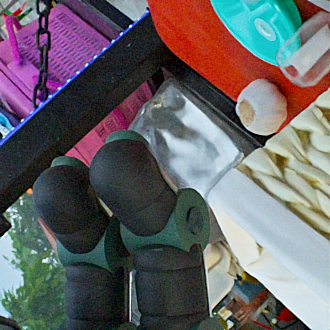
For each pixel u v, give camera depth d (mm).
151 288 98
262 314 3002
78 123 762
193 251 100
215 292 1327
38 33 902
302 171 327
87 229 101
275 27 386
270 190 326
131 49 786
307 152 336
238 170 335
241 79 573
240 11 409
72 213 98
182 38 615
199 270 100
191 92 823
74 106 767
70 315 105
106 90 767
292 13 380
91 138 943
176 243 98
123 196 93
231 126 796
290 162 335
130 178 92
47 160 766
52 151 761
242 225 320
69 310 105
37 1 931
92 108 764
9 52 976
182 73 826
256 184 327
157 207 96
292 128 342
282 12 365
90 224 101
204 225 105
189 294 98
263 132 505
